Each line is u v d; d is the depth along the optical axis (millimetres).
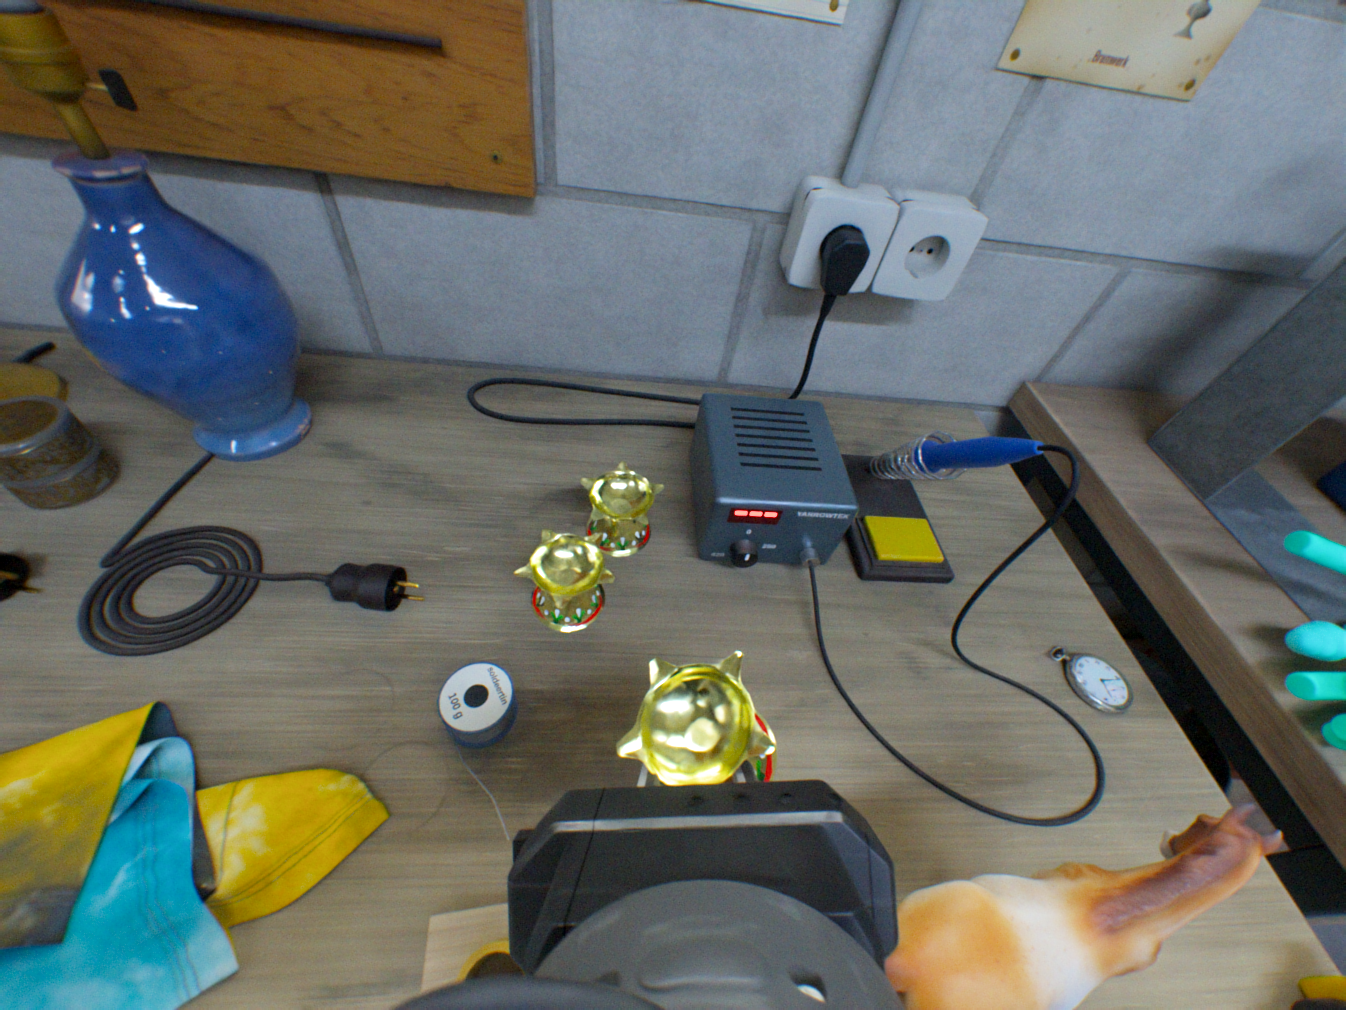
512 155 445
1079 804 381
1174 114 462
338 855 306
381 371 597
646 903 106
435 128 429
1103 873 245
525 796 340
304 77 402
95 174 332
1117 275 573
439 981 269
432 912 297
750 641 433
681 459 565
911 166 485
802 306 583
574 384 615
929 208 468
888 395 681
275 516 454
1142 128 469
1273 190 512
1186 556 494
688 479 547
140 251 359
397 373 598
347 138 432
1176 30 418
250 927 283
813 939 100
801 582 479
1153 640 517
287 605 403
